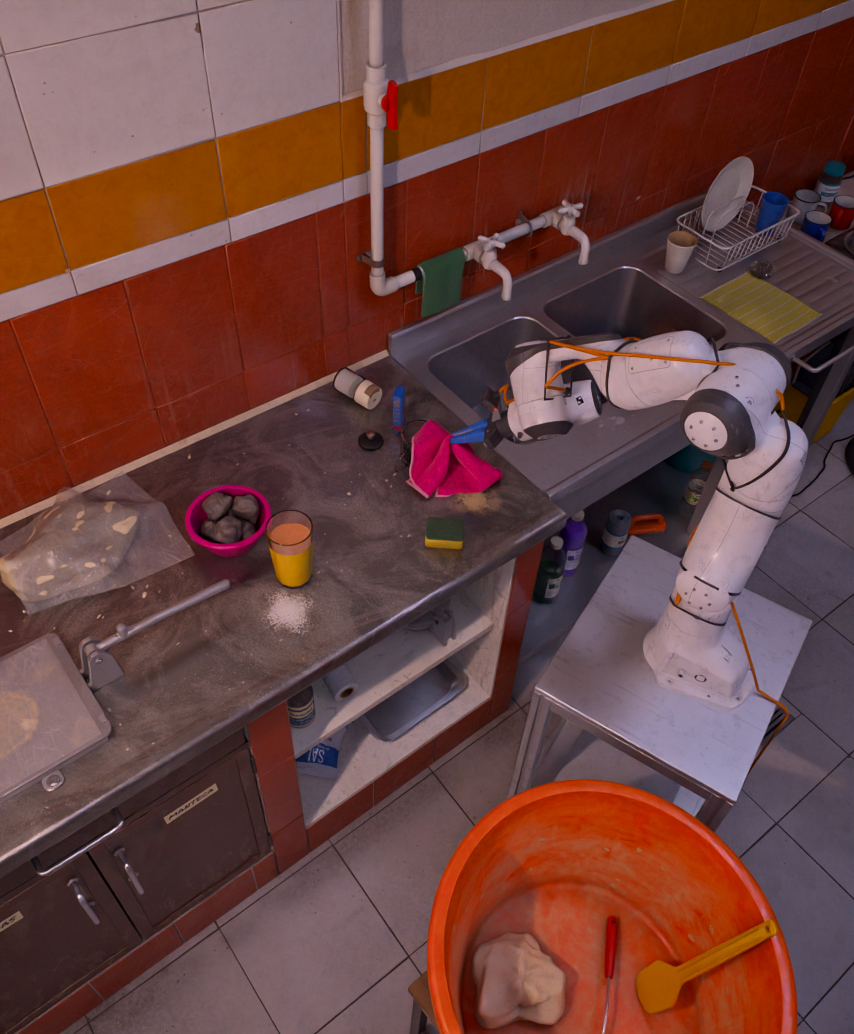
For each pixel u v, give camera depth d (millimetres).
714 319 2375
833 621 2850
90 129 1449
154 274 1685
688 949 1741
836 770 2516
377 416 2078
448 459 1904
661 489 2964
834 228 2903
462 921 1655
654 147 2402
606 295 2553
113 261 1617
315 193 1799
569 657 1836
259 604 1717
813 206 2871
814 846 2373
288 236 1823
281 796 1984
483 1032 1683
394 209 1957
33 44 1324
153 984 2098
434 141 1910
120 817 1561
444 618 2133
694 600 1537
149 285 1693
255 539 1737
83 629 1667
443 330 2287
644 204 2536
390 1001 2093
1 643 1641
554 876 1847
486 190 2101
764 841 2375
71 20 1336
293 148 1704
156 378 1838
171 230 1650
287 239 1826
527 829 1695
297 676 1616
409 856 2311
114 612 1694
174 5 1412
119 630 1546
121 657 1631
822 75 2699
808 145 2904
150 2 1388
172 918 2032
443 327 2279
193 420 1972
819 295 2465
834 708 2645
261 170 1690
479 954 1715
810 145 2913
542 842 1749
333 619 1701
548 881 1857
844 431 3433
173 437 1966
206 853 1942
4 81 1330
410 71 1773
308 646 1659
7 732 1504
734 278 2505
